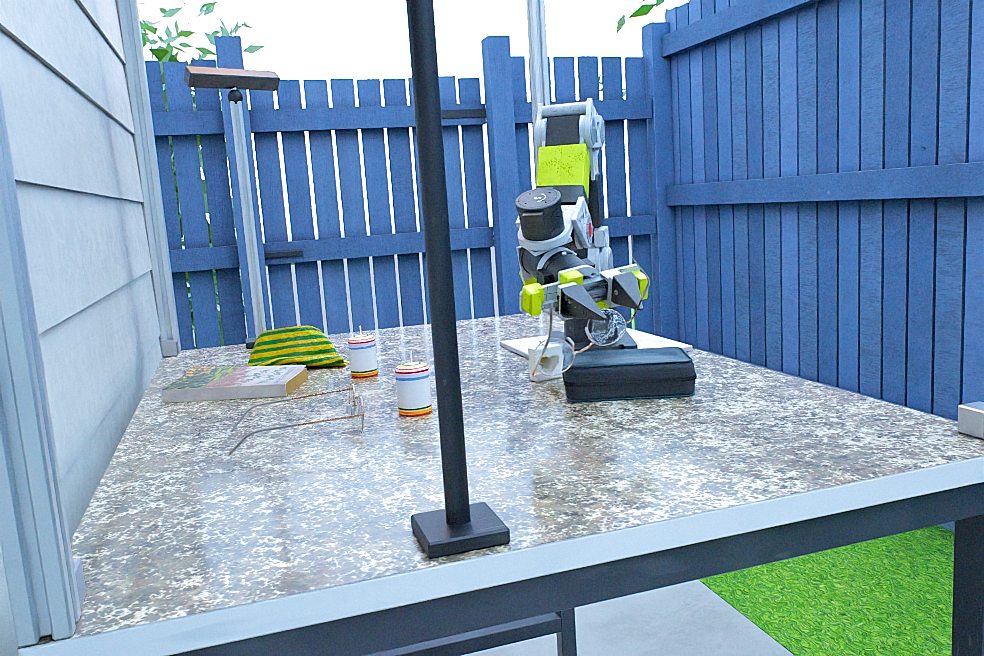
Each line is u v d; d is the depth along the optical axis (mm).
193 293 3401
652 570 618
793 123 3079
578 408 937
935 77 2443
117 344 1268
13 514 466
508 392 1037
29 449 464
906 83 2549
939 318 2524
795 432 794
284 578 546
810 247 3062
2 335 459
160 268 1494
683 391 955
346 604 535
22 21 875
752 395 945
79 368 977
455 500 584
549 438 827
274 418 981
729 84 3441
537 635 1812
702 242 3775
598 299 978
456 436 577
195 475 780
